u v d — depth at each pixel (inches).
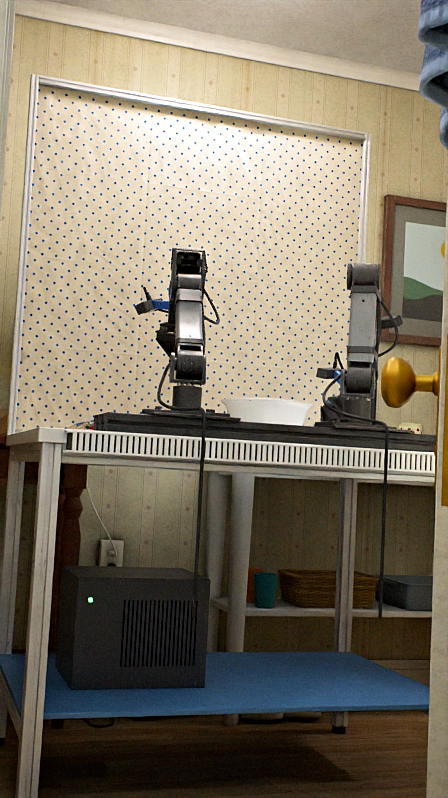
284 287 112.63
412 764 99.39
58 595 106.58
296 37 127.24
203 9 120.98
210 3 119.36
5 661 95.17
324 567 129.11
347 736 108.71
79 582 85.03
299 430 82.50
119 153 107.44
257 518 126.64
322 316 113.91
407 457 83.67
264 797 86.78
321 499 129.53
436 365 135.95
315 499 129.27
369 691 90.23
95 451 76.12
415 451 85.31
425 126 137.54
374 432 84.66
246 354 110.72
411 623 132.52
